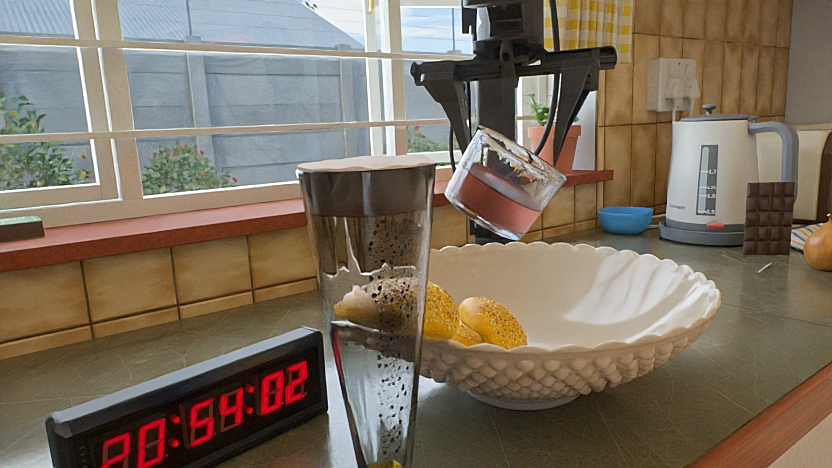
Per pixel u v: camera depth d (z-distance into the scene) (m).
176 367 0.596
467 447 0.427
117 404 0.362
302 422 0.469
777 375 0.520
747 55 1.577
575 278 0.621
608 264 0.608
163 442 0.386
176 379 0.393
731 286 0.790
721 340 0.605
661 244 1.061
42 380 0.578
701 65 1.442
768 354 0.566
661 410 0.468
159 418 0.383
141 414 0.381
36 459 0.436
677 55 1.373
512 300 0.624
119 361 0.619
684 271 0.526
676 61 1.312
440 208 0.993
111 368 0.601
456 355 0.378
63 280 0.668
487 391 0.408
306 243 0.849
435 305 0.360
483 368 0.380
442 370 0.394
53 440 0.341
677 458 0.402
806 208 1.128
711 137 1.016
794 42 1.718
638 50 1.278
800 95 1.726
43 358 0.637
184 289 0.752
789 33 1.714
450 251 0.653
